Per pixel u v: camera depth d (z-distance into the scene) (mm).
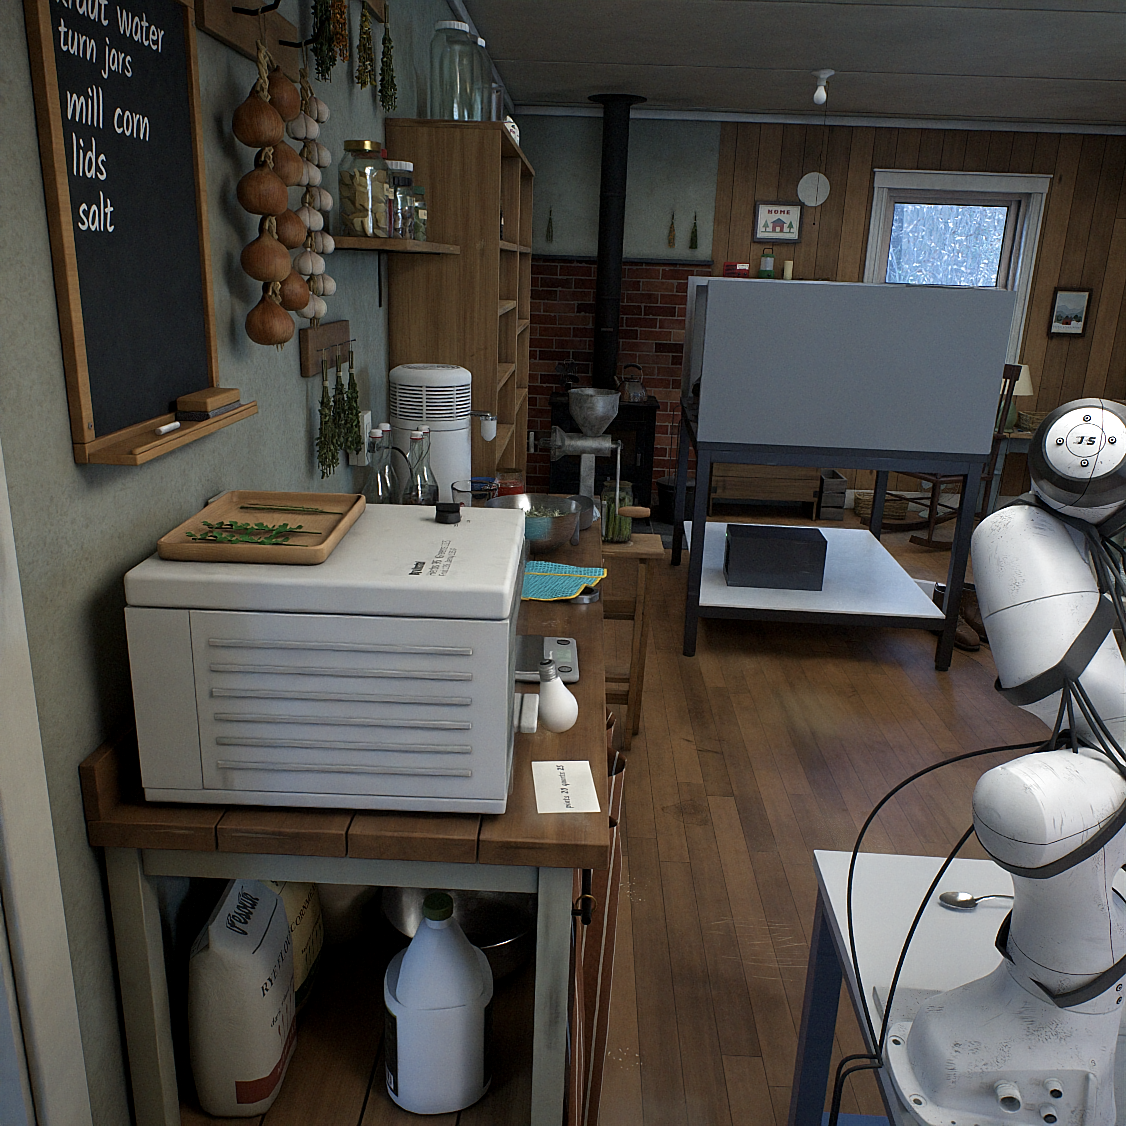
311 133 1619
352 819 1151
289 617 1074
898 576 4404
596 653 1655
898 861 1438
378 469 2638
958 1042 983
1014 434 6188
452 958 1313
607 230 5788
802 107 5710
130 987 1206
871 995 1169
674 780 3058
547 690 1334
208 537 1183
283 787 1135
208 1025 1282
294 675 1094
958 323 3573
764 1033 2057
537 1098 1239
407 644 1081
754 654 4084
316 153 1687
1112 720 924
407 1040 1313
